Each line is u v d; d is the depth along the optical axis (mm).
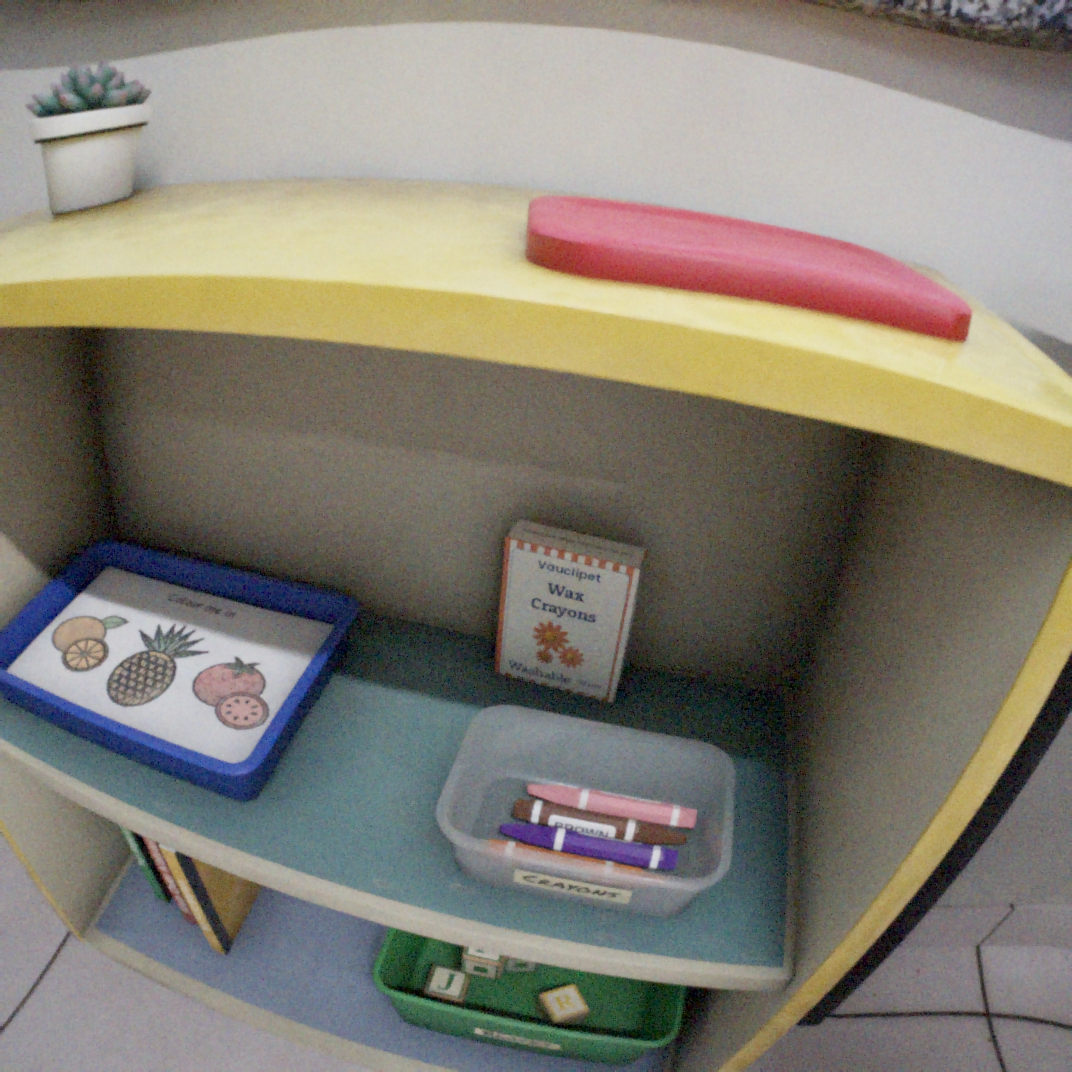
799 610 517
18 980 580
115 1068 530
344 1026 560
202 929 579
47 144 344
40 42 414
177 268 208
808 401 185
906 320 216
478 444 505
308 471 544
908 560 350
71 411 519
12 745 418
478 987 614
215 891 577
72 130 335
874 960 562
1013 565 230
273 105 423
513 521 529
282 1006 566
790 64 352
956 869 481
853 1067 595
